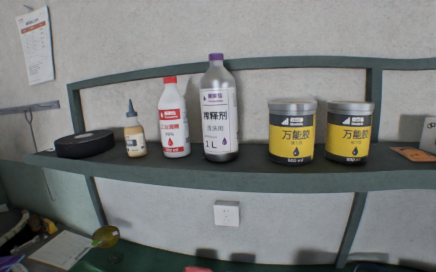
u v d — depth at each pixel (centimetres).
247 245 65.3
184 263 68.7
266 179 31.3
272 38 49.6
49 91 74.0
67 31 64.5
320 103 50.6
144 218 73.8
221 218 60.8
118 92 64.7
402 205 48.6
